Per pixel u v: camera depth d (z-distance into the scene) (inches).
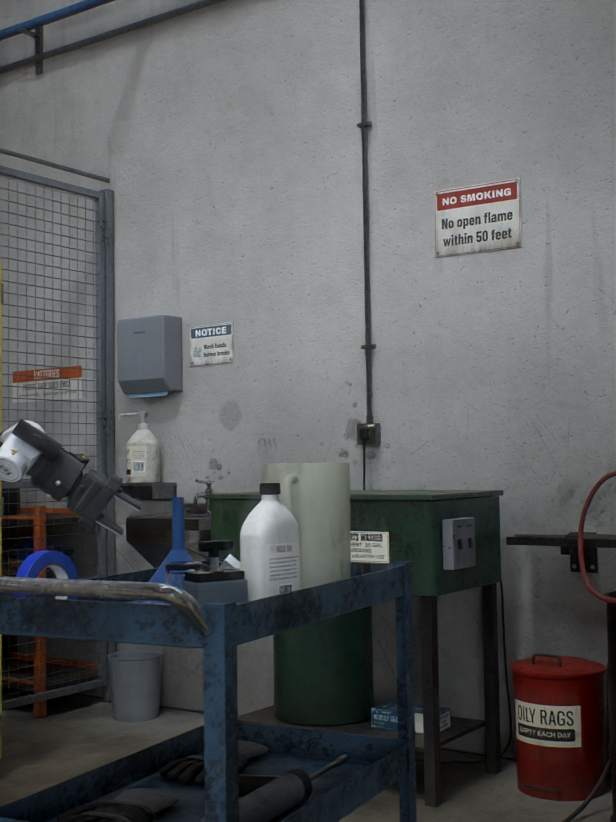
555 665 141.20
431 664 137.61
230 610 62.21
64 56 216.78
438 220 167.71
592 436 152.85
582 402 153.85
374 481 172.70
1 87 227.29
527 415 158.47
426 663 138.02
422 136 170.01
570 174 156.07
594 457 152.58
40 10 221.29
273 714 158.52
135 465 193.23
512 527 159.17
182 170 198.00
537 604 156.57
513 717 158.02
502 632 159.47
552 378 156.50
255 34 189.55
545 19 159.09
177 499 81.54
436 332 167.39
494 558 151.40
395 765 82.81
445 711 147.89
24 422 83.35
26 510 216.23
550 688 139.20
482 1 164.97
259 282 187.11
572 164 155.95
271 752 91.30
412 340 169.72
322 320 179.44
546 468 156.53
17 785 149.00
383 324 172.80
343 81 178.78
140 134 204.25
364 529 142.99
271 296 185.55
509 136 161.66
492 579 150.60
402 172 171.82
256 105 188.86
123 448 203.84
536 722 140.06
